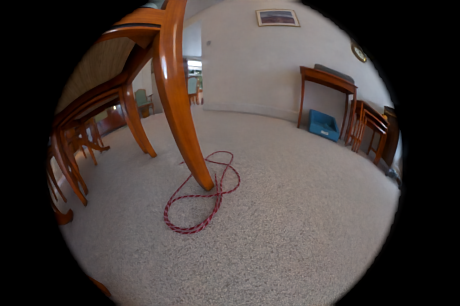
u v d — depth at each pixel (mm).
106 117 1574
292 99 959
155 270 108
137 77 2049
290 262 122
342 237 111
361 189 197
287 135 665
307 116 933
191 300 69
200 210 245
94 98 127
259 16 365
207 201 267
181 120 161
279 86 967
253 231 195
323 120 774
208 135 665
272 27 456
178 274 114
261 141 569
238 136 634
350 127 478
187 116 168
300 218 201
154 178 341
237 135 648
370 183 192
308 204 228
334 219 164
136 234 166
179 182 326
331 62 363
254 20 462
